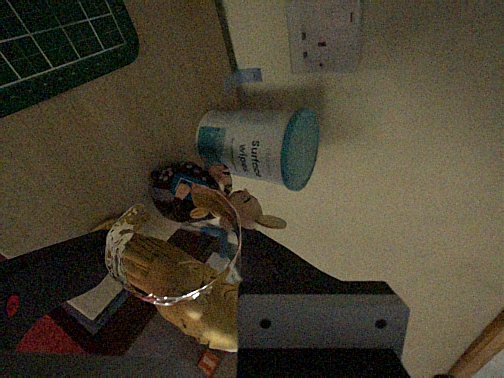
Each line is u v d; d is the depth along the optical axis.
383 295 0.067
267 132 0.313
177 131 0.346
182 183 0.286
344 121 0.396
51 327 1.072
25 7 0.198
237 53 0.415
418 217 0.437
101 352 0.645
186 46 0.331
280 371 0.060
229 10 0.378
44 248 0.114
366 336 0.066
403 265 0.527
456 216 0.401
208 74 0.373
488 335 0.507
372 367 0.062
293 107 0.426
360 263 0.593
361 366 0.062
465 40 0.273
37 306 0.104
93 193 0.268
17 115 0.207
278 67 0.395
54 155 0.233
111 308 1.033
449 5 0.263
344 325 0.065
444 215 0.410
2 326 0.075
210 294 0.182
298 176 0.339
